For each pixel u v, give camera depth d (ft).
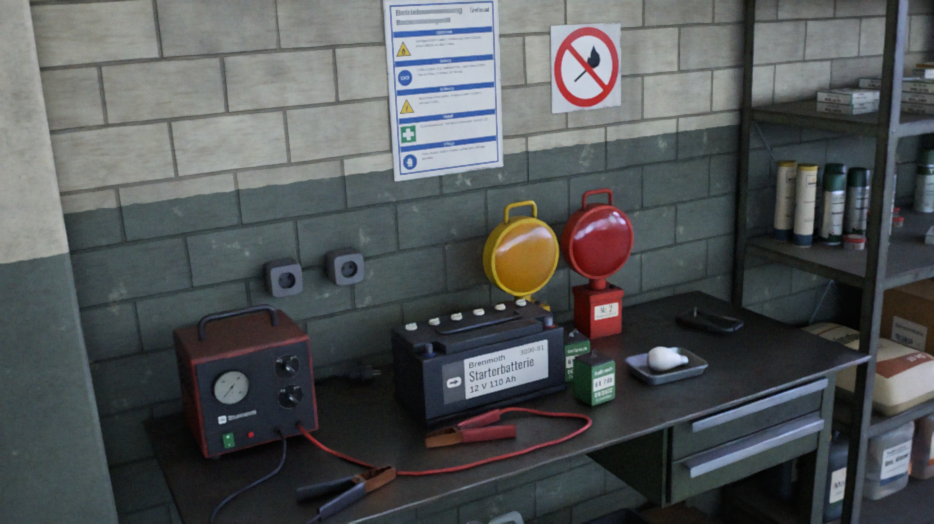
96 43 5.665
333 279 6.692
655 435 6.361
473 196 7.261
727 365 6.830
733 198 8.648
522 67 7.195
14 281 4.711
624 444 6.736
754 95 8.467
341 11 6.383
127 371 6.256
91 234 5.927
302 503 5.172
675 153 8.166
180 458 5.755
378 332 7.140
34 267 4.743
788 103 8.555
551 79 7.343
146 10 5.762
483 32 6.944
